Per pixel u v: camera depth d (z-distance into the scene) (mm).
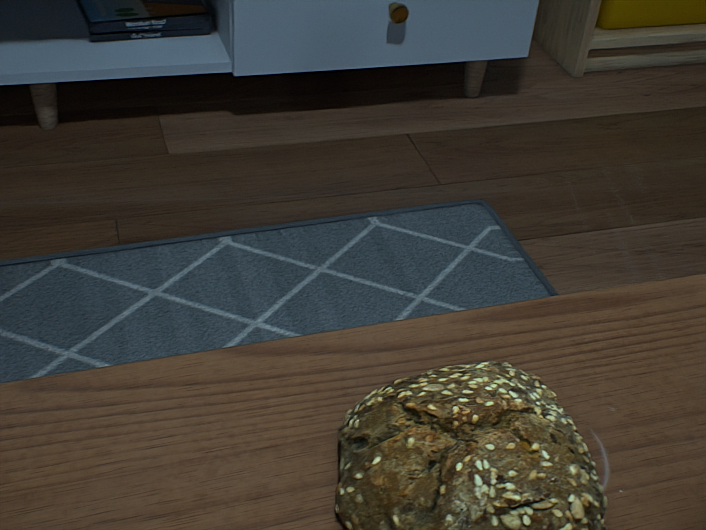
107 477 404
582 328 510
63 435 421
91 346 1077
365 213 1341
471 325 505
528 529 374
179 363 464
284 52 1448
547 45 1856
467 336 497
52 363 1050
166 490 401
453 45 1533
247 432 431
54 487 398
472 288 1219
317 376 464
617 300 533
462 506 372
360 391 458
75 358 1059
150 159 1423
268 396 450
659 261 1313
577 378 478
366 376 466
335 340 486
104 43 1467
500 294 1214
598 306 527
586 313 521
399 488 381
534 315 516
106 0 1499
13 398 437
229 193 1365
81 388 445
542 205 1407
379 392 420
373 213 1343
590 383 475
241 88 1635
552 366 483
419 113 1613
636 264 1303
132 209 1313
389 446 389
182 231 1281
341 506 390
